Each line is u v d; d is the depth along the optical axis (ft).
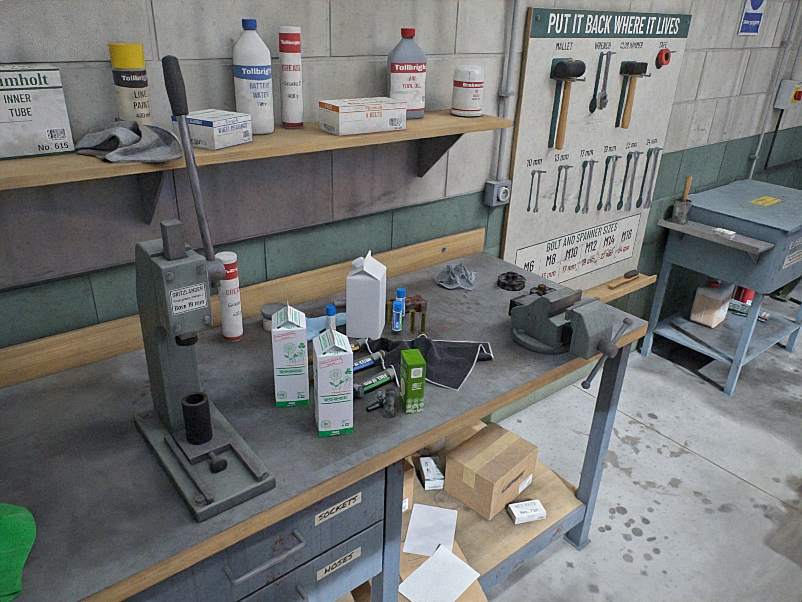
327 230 5.948
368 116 4.921
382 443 4.112
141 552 3.238
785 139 12.185
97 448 3.965
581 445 8.786
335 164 5.732
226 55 4.746
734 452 8.768
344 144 4.779
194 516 3.438
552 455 8.566
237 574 3.649
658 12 8.038
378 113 4.965
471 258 7.205
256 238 5.498
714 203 9.854
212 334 5.360
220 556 3.510
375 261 5.344
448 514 6.647
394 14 5.552
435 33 5.912
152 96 4.515
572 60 6.950
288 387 4.362
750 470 8.431
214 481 3.603
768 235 8.965
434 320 5.749
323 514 3.944
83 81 4.204
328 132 4.957
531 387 4.939
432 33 5.890
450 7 5.913
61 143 3.953
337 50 5.325
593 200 8.532
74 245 4.547
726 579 6.780
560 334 5.182
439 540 6.302
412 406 4.393
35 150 3.873
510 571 6.213
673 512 7.666
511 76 6.600
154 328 3.630
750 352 10.255
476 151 6.843
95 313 4.834
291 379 4.338
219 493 3.518
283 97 4.951
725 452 8.761
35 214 4.312
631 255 9.781
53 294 4.579
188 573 3.404
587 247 8.873
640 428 9.197
